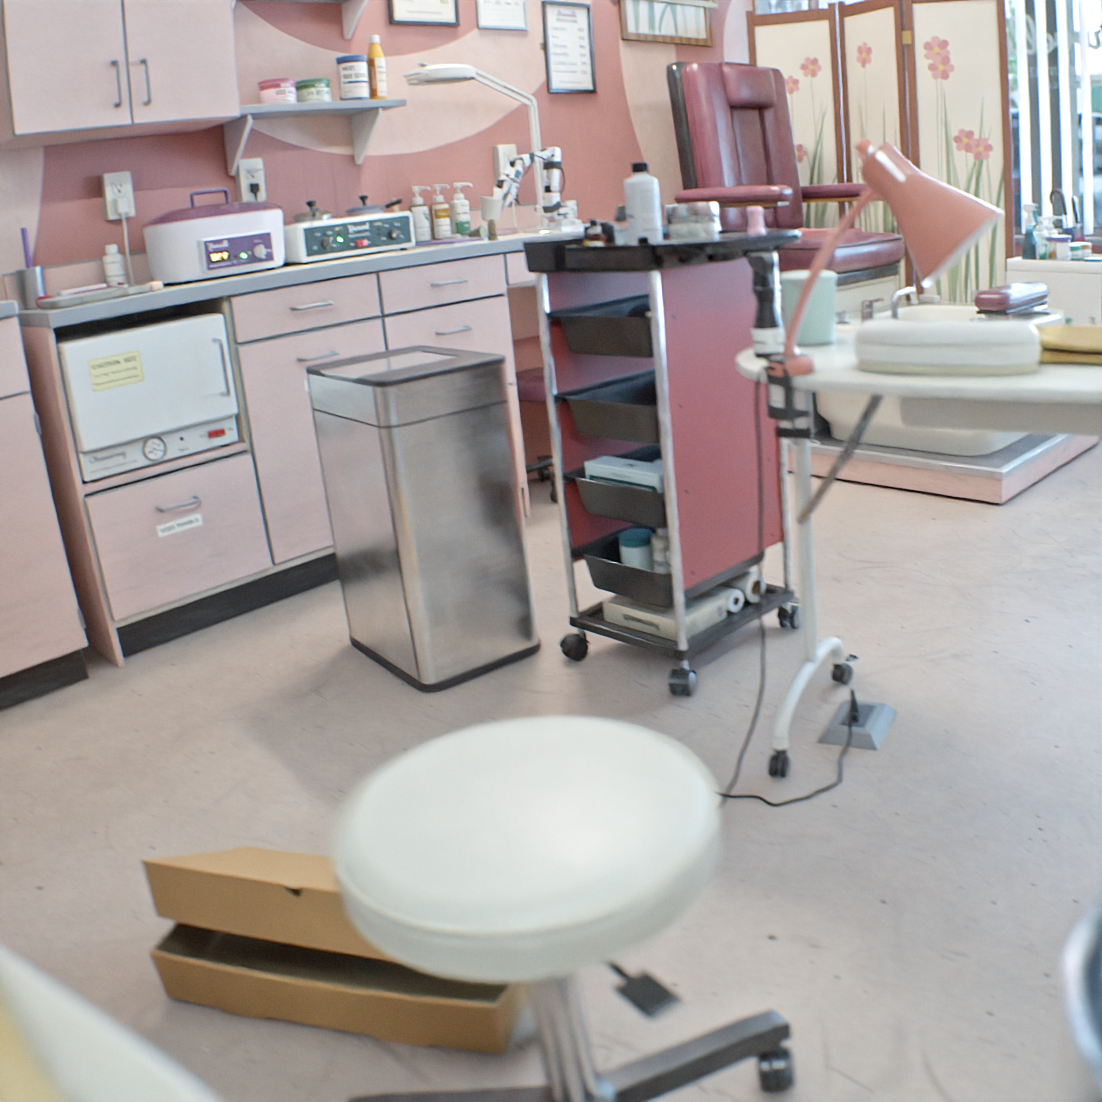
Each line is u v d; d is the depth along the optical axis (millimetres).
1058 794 1664
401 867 779
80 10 2071
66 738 1991
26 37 1988
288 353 2580
